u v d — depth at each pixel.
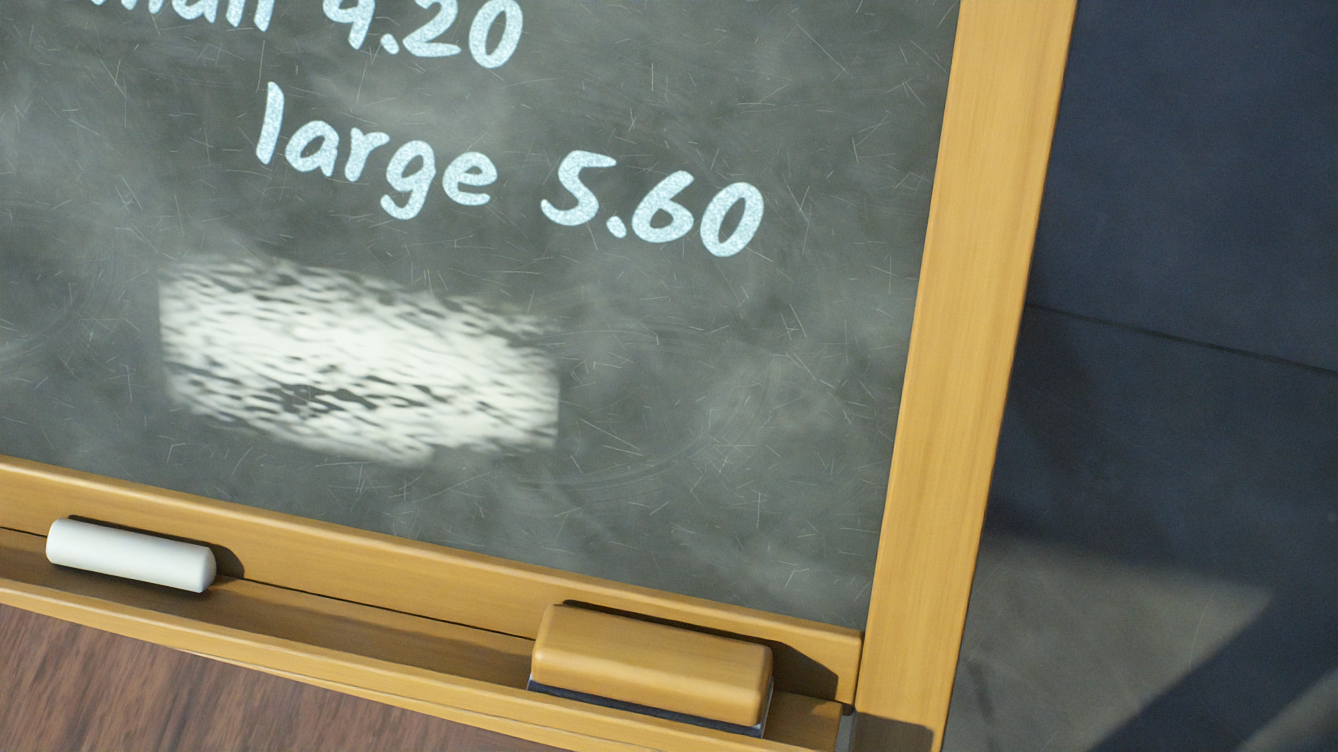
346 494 1.323
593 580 1.322
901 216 1.163
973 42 1.096
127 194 1.238
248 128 1.202
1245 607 1.614
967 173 1.134
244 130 1.203
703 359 1.231
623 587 1.320
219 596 1.350
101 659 0.748
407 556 1.330
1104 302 1.735
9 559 1.357
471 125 1.178
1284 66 1.848
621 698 1.302
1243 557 1.633
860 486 1.257
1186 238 1.765
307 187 1.216
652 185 1.179
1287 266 1.754
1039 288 1.739
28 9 1.186
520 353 1.249
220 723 0.738
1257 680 1.587
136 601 1.343
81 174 1.236
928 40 1.109
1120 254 1.756
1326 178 1.796
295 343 1.270
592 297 1.222
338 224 1.225
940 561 1.264
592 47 1.142
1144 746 1.562
